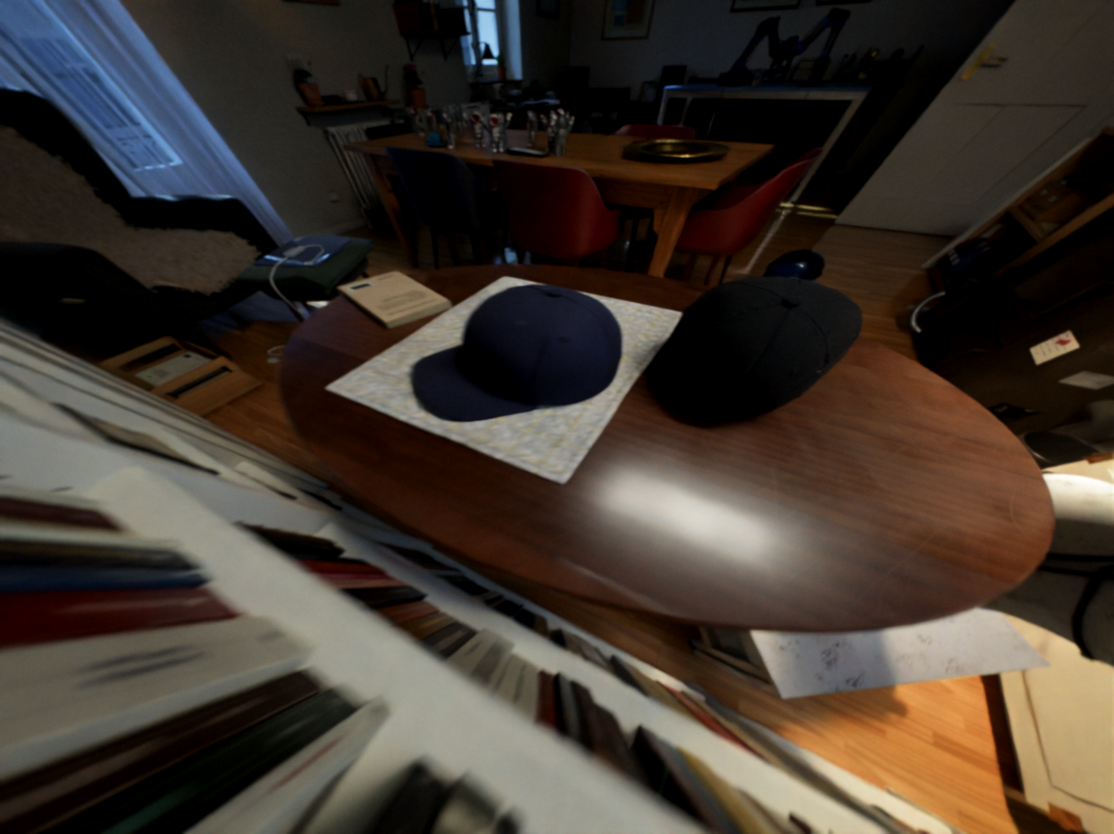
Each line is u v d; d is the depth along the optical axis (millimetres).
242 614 184
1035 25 1691
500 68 3256
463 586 619
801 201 3138
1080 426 939
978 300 1323
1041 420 1048
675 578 244
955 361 1252
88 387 477
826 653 513
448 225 1583
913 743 660
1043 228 1459
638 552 257
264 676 144
